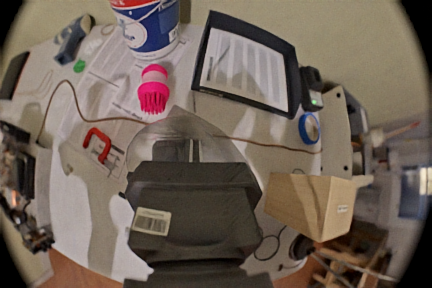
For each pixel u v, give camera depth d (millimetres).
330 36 275
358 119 448
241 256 57
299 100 327
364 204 1183
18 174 94
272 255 298
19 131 110
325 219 140
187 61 329
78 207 218
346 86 458
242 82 342
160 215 68
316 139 356
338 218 147
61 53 197
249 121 339
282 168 341
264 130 344
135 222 61
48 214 175
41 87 213
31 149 151
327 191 152
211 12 308
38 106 206
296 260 302
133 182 82
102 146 258
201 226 67
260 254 295
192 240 58
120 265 220
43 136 207
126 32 211
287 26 315
